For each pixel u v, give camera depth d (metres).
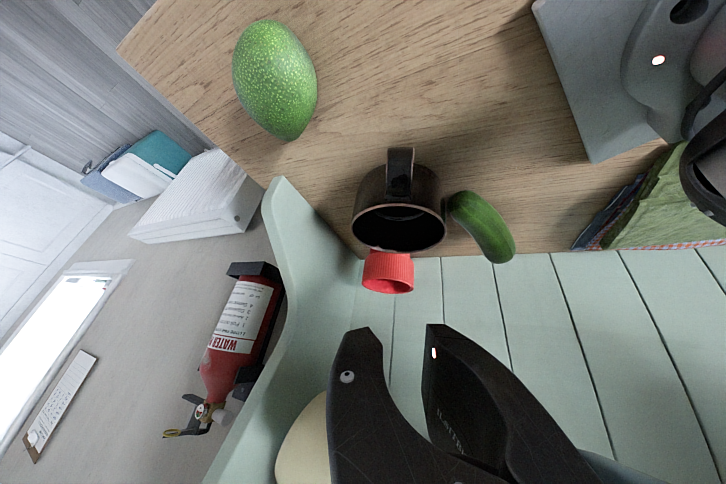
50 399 0.702
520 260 0.348
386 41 0.133
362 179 0.234
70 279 1.344
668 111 0.117
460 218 0.227
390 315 0.384
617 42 0.108
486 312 0.328
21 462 0.605
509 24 0.117
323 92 0.167
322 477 0.131
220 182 0.836
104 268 1.166
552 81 0.137
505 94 0.149
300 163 0.240
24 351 1.233
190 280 0.768
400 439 0.057
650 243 0.234
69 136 1.395
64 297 1.412
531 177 0.211
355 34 0.132
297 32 0.134
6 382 1.157
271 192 0.248
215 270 0.739
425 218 0.273
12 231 1.444
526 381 0.268
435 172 0.224
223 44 0.145
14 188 1.461
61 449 0.568
